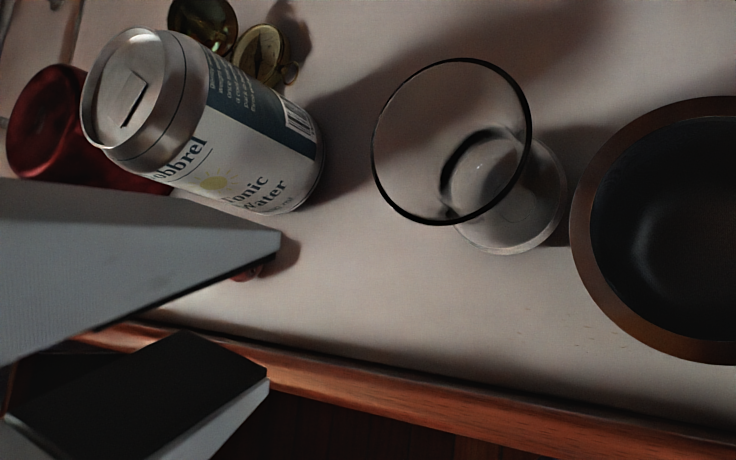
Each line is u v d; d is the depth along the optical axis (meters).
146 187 0.368
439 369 0.259
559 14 0.267
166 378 0.087
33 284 0.051
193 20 0.353
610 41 0.252
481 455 1.135
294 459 1.352
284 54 0.343
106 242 0.057
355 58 0.325
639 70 0.243
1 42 0.473
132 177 0.356
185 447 0.078
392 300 0.279
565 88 0.258
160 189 0.376
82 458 0.070
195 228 0.069
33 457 0.071
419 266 0.276
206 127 0.233
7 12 0.477
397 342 0.273
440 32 0.299
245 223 0.085
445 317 0.263
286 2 0.365
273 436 1.397
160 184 0.374
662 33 0.242
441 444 1.181
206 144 0.237
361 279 0.291
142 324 0.330
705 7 0.235
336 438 1.308
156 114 0.219
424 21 0.306
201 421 0.082
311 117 0.311
